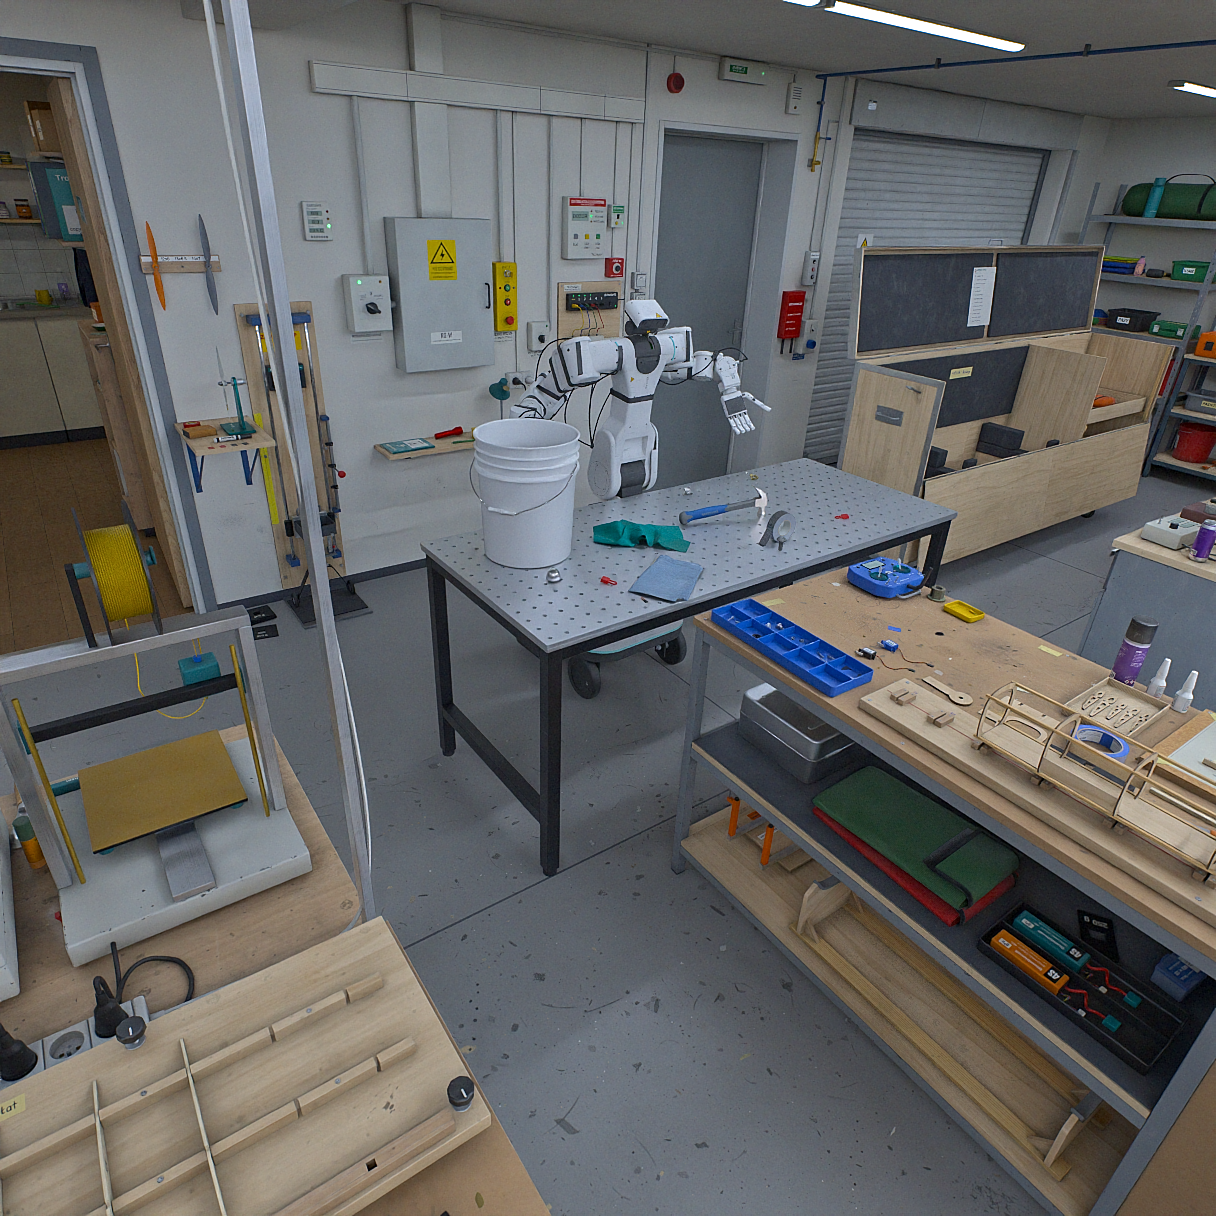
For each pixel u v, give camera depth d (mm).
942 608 2099
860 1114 1785
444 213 3441
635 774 2777
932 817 1807
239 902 1317
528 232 3751
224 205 3018
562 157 3699
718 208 4613
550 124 3581
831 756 1986
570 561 2388
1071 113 5696
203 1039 959
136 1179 824
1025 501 4347
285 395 864
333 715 1065
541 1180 1640
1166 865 1283
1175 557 2627
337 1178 819
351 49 3049
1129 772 1280
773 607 2063
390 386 3669
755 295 4949
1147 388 4937
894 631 1977
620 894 2307
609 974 2073
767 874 2212
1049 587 4264
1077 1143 1614
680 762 2845
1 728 1114
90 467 5282
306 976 1039
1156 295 6085
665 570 2328
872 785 1902
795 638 1918
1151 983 1533
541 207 3738
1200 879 1253
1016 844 1402
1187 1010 1485
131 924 1209
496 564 2348
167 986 1177
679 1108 1780
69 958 1212
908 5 2722
